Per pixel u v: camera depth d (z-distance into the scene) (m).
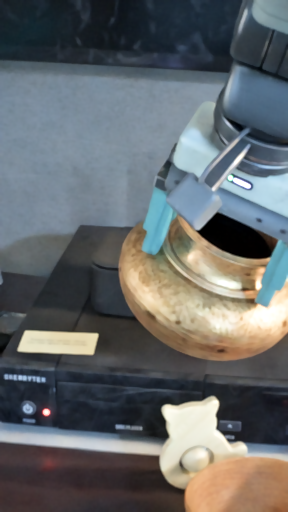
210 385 0.911
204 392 0.915
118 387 0.924
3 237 1.545
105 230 1.280
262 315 0.738
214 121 0.625
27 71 1.434
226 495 0.826
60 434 0.960
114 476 0.897
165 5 1.255
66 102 1.435
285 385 0.901
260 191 0.640
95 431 0.947
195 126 0.644
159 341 0.984
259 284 0.748
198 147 0.637
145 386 0.921
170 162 0.691
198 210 0.573
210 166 0.571
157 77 1.384
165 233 0.744
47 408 0.945
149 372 0.923
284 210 0.642
